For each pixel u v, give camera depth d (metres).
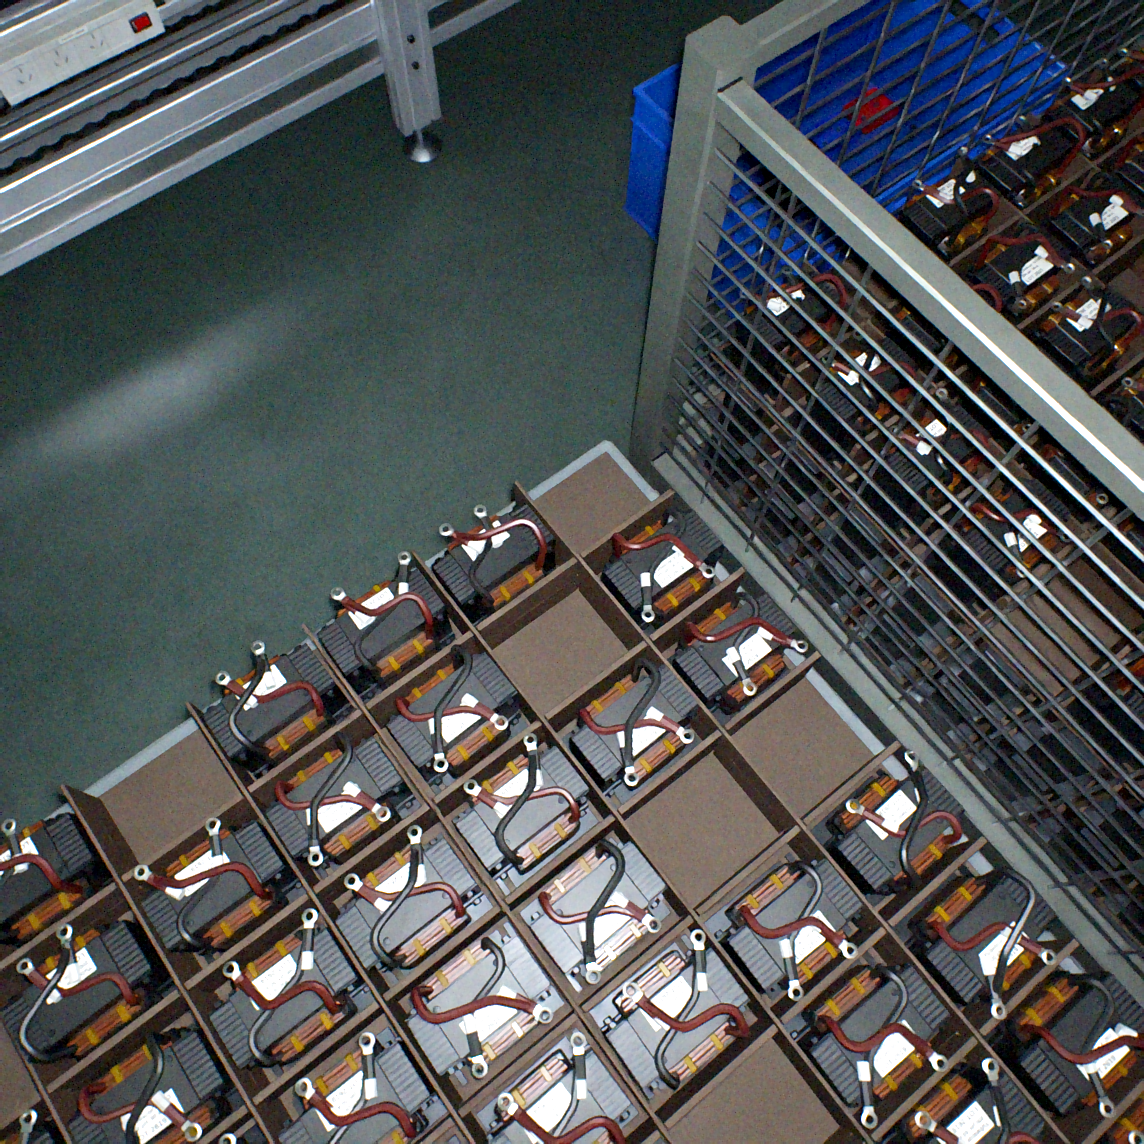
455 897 0.913
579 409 1.720
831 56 1.907
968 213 1.263
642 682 1.005
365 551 1.615
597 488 1.195
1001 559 1.092
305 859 0.947
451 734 0.981
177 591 1.584
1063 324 1.204
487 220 1.865
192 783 1.058
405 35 1.670
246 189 1.881
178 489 1.649
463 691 0.998
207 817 0.963
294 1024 0.884
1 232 1.525
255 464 1.669
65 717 1.507
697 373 1.465
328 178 1.894
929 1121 0.860
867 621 1.271
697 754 0.995
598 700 1.019
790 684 1.064
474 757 1.014
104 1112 0.856
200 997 0.931
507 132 1.944
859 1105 0.959
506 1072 0.887
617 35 2.044
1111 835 1.198
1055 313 1.240
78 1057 0.901
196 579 1.592
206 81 1.561
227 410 1.706
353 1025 0.898
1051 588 1.186
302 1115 0.858
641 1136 0.893
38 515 1.627
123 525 1.624
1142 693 1.036
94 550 1.607
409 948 0.930
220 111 1.612
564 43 2.033
